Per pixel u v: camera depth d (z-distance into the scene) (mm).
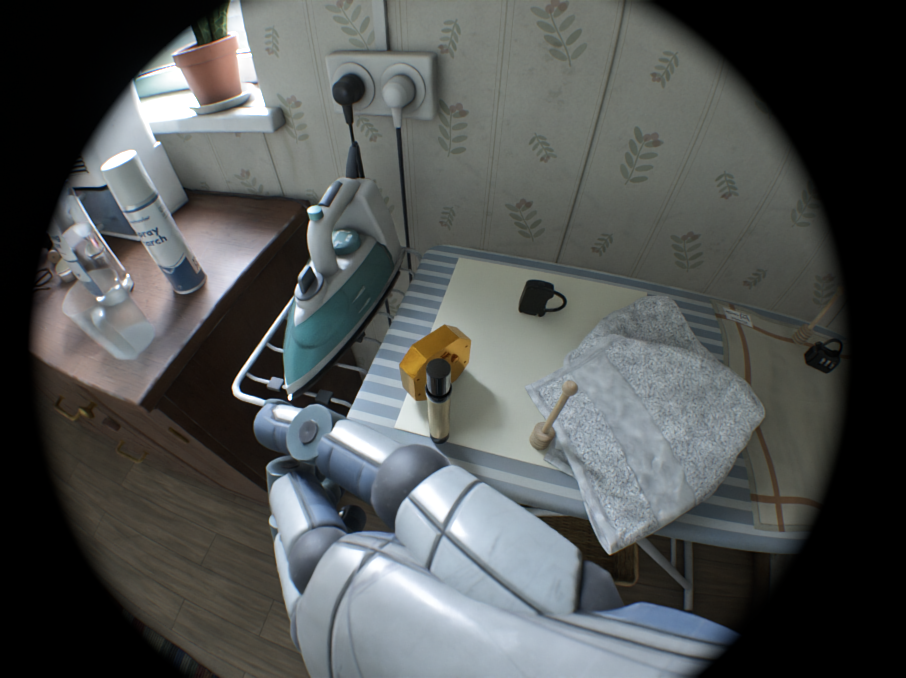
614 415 337
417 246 683
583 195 520
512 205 566
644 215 515
